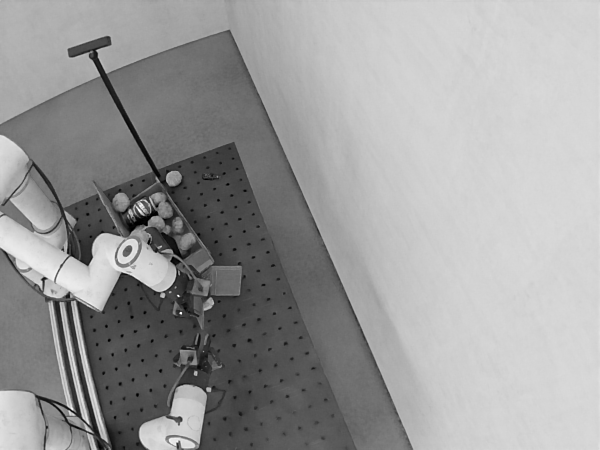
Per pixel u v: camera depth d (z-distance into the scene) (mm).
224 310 1353
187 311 1097
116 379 1257
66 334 1304
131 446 1161
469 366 871
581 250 427
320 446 1160
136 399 1229
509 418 732
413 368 1338
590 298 430
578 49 327
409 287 1116
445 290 882
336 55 1020
